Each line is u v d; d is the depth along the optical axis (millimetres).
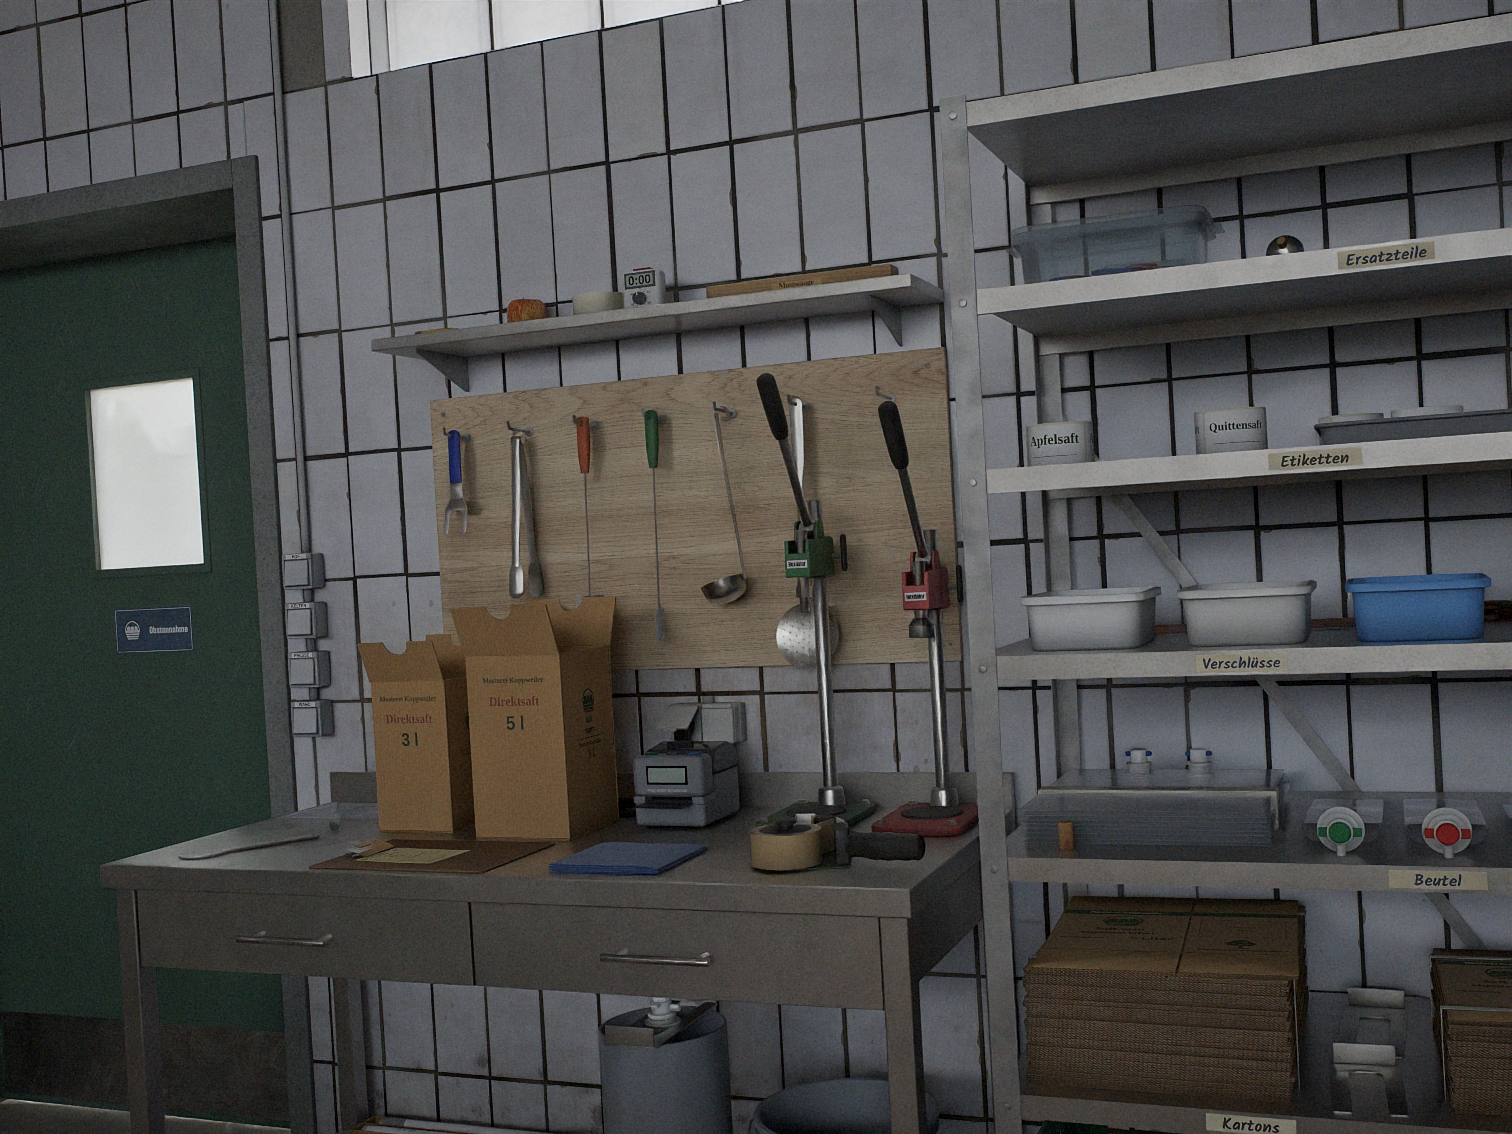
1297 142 2407
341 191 3154
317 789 3229
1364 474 2432
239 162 3231
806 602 2613
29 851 3968
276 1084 3699
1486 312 2383
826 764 2685
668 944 2240
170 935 2581
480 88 3026
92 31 3381
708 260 2860
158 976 3824
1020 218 2644
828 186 2769
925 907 2323
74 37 3400
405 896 2377
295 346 3190
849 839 2241
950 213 2097
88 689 3876
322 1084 3247
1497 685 2395
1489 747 2402
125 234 3616
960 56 2673
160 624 3784
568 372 2976
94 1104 3915
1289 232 2485
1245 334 2485
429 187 3077
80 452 3860
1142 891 2606
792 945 2169
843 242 2762
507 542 3017
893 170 2724
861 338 2756
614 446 2924
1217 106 2173
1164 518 2572
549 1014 3039
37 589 3928
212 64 3264
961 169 2089
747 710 2862
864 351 2755
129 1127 3796
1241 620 2032
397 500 3129
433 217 3076
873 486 2738
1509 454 1857
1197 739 2564
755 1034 2877
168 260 3738
